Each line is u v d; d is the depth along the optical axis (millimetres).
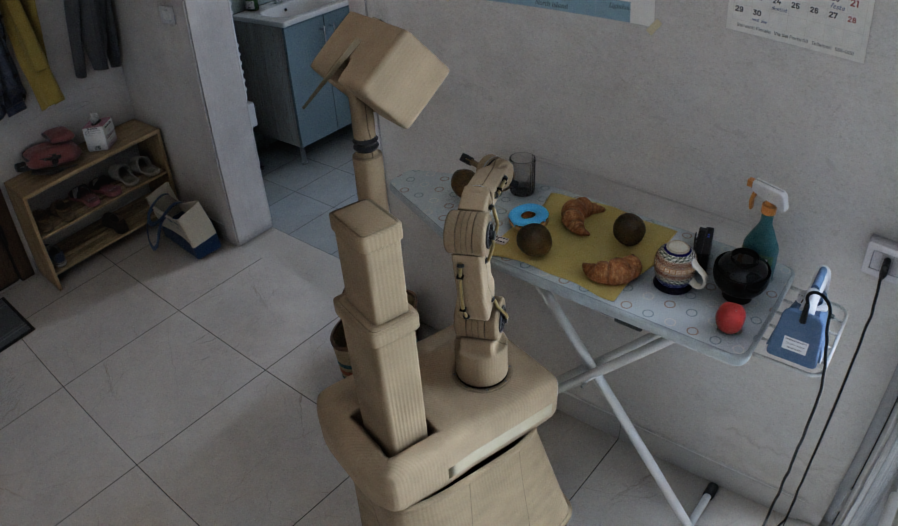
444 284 2424
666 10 1449
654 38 1503
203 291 2999
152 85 3099
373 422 1318
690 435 2033
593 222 1699
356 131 1170
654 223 1685
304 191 3677
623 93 1627
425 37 1926
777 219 1525
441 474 1339
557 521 1708
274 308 2879
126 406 2432
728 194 1579
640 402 2102
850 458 1686
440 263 2381
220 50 2816
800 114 1370
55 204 3016
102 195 3193
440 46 1909
